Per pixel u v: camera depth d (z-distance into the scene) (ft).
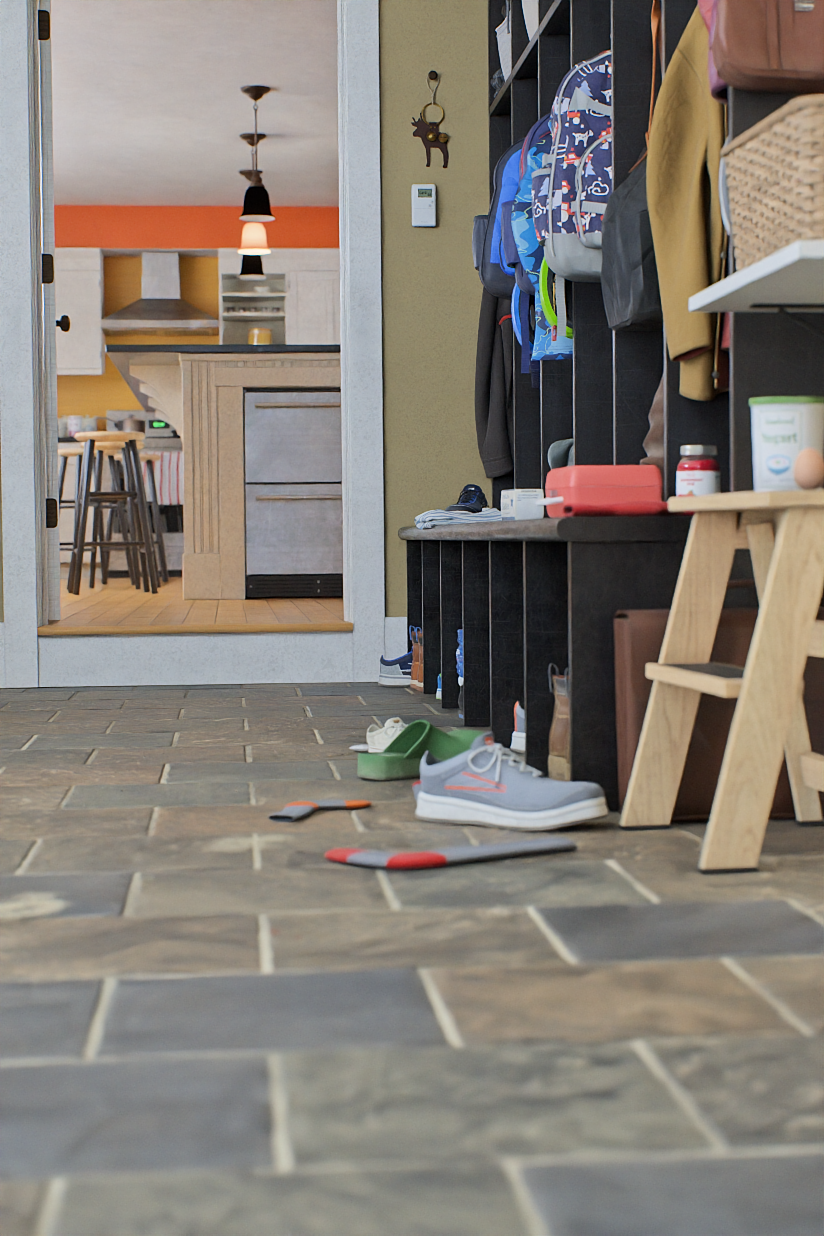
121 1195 4.264
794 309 9.691
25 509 18.824
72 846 9.110
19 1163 4.489
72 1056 5.416
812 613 8.250
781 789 9.671
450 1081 5.117
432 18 19.069
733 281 8.886
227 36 28.419
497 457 18.892
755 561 9.438
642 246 12.217
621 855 8.717
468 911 7.462
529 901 7.658
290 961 6.602
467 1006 5.949
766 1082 5.088
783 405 8.854
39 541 18.971
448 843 9.097
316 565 26.935
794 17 9.635
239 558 26.742
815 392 10.063
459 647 15.159
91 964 6.585
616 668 9.847
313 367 26.709
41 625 19.009
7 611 18.846
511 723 13.104
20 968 6.538
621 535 9.948
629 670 9.595
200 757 12.800
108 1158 4.521
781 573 8.221
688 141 11.364
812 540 8.237
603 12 14.521
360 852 8.545
